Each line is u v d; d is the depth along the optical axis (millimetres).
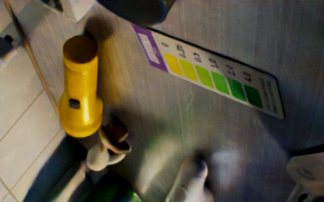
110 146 803
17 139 856
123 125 804
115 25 595
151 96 682
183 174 738
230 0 462
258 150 643
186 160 742
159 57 594
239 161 692
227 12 477
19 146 869
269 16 452
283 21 447
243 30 484
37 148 914
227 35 502
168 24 540
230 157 697
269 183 695
